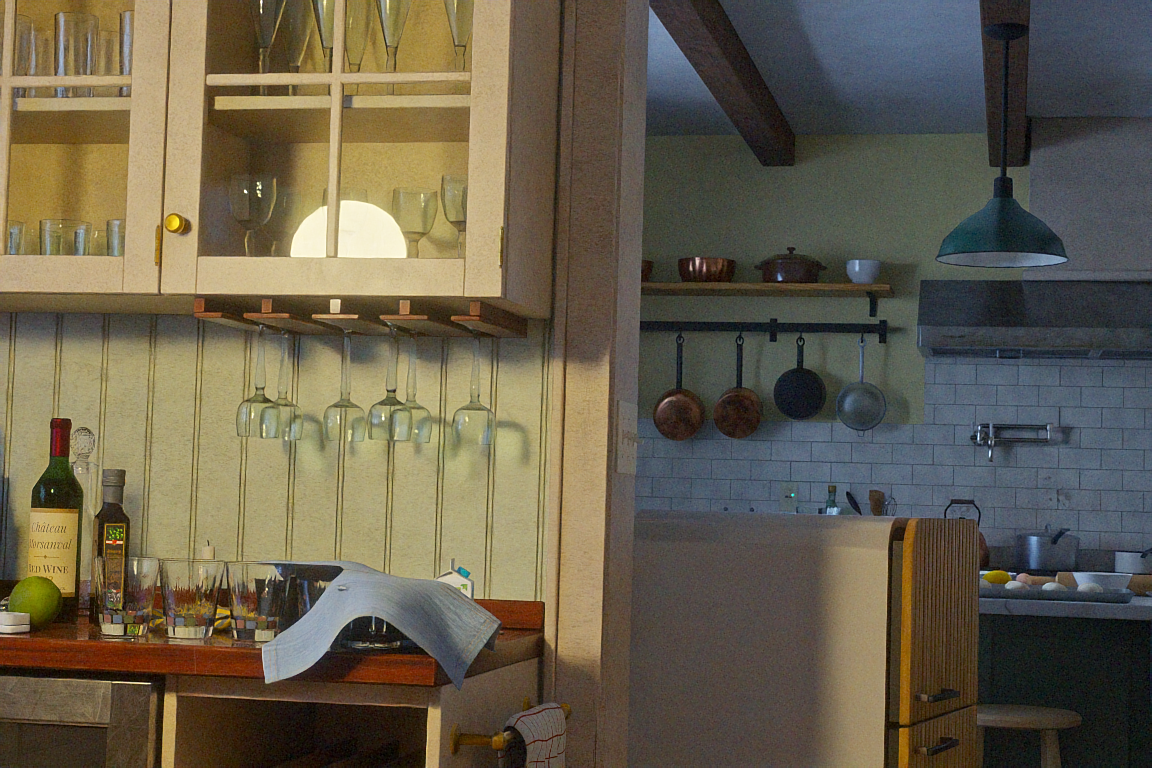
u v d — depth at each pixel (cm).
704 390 793.2
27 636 274.8
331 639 260.1
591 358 320.4
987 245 535.6
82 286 304.7
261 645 270.7
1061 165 741.6
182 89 303.4
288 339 332.5
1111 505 759.8
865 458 779.2
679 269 781.3
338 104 298.6
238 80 302.1
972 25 607.0
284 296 300.7
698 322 787.3
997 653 529.2
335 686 267.6
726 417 777.4
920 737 375.2
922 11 591.8
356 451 329.0
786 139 762.1
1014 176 774.3
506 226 293.8
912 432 776.2
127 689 270.3
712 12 572.7
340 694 267.4
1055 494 764.2
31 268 306.6
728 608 382.3
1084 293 731.7
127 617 280.8
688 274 775.8
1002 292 737.7
